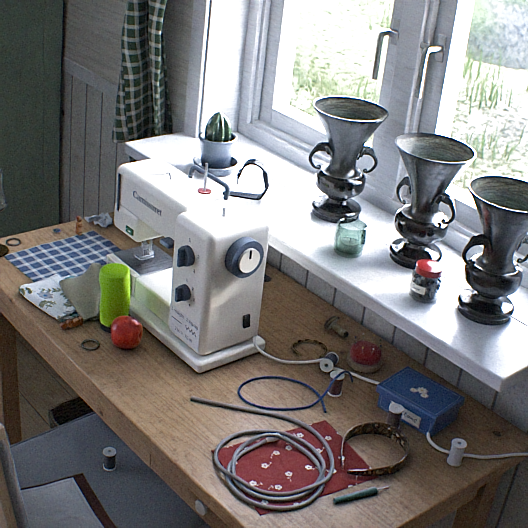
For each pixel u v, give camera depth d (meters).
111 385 1.748
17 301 1.974
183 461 1.578
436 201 1.820
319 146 1.988
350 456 1.636
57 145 2.974
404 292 1.782
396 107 2.012
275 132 2.367
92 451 1.966
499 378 1.552
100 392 1.736
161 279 1.965
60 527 1.743
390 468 1.593
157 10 2.245
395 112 2.018
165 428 1.653
